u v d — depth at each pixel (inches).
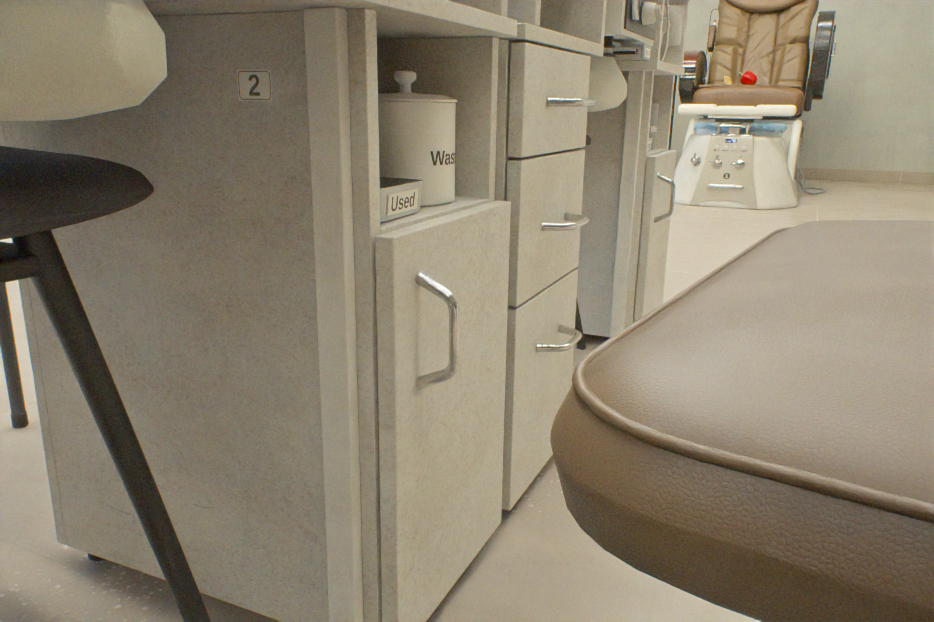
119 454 24.23
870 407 7.36
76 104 13.74
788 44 181.65
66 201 19.24
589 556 34.66
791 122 168.17
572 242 40.54
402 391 24.40
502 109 31.55
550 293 38.03
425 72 30.93
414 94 27.60
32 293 30.31
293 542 27.50
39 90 13.01
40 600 31.31
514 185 32.23
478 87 30.11
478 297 29.32
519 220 32.54
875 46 199.78
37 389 31.71
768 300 10.83
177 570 25.80
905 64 198.00
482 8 28.14
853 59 202.51
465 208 29.01
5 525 36.69
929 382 7.68
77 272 28.88
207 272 26.05
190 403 28.02
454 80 30.48
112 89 14.20
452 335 24.19
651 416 7.88
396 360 23.75
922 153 201.14
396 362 23.77
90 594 31.68
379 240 22.84
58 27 12.87
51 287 22.44
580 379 8.98
